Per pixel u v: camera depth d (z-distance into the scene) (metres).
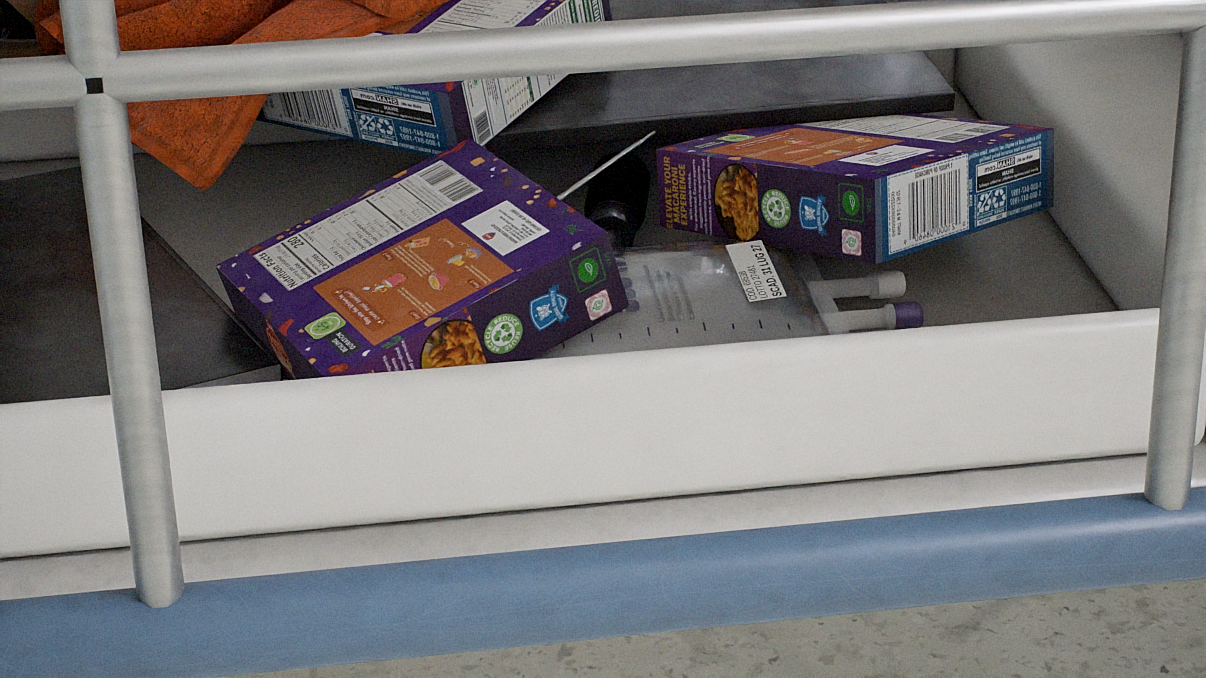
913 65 1.033
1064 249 0.988
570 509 0.810
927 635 1.159
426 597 0.616
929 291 0.955
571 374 0.778
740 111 0.992
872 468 0.819
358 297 0.849
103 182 0.557
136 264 0.569
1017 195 0.943
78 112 0.551
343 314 0.841
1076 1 0.580
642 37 0.564
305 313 0.850
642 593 0.623
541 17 0.981
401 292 0.844
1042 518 0.643
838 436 0.808
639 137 0.988
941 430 0.814
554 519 0.805
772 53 0.572
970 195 0.918
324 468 0.780
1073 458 0.834
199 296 0.922
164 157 0.992
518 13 0.988
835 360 0.790
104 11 0.542
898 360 0.794
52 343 0.879
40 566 0.781
